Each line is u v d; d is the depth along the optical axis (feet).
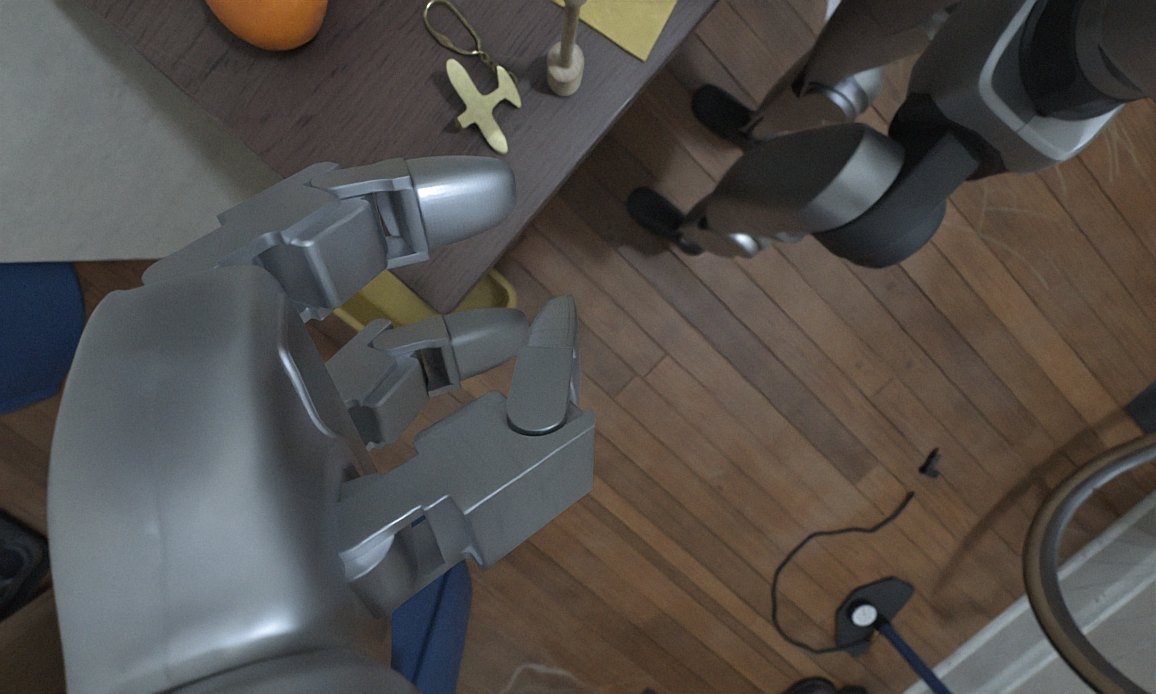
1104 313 3.822
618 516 4.100
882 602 4.326
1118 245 3.702
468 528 0.344
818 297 3.725
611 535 4.139
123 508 0.235
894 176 1.296
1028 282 3.747
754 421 3.941
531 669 4.426
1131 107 3.479
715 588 4.289
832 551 4.238
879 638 4.463
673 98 3.376
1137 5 0.768
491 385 3.806
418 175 0.456
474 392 3.816
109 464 0.242
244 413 0.267
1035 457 4.089
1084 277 3.751
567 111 0.971
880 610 4.345
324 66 0.940
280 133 0.965
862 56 1.909
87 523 0.232
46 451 3.822
